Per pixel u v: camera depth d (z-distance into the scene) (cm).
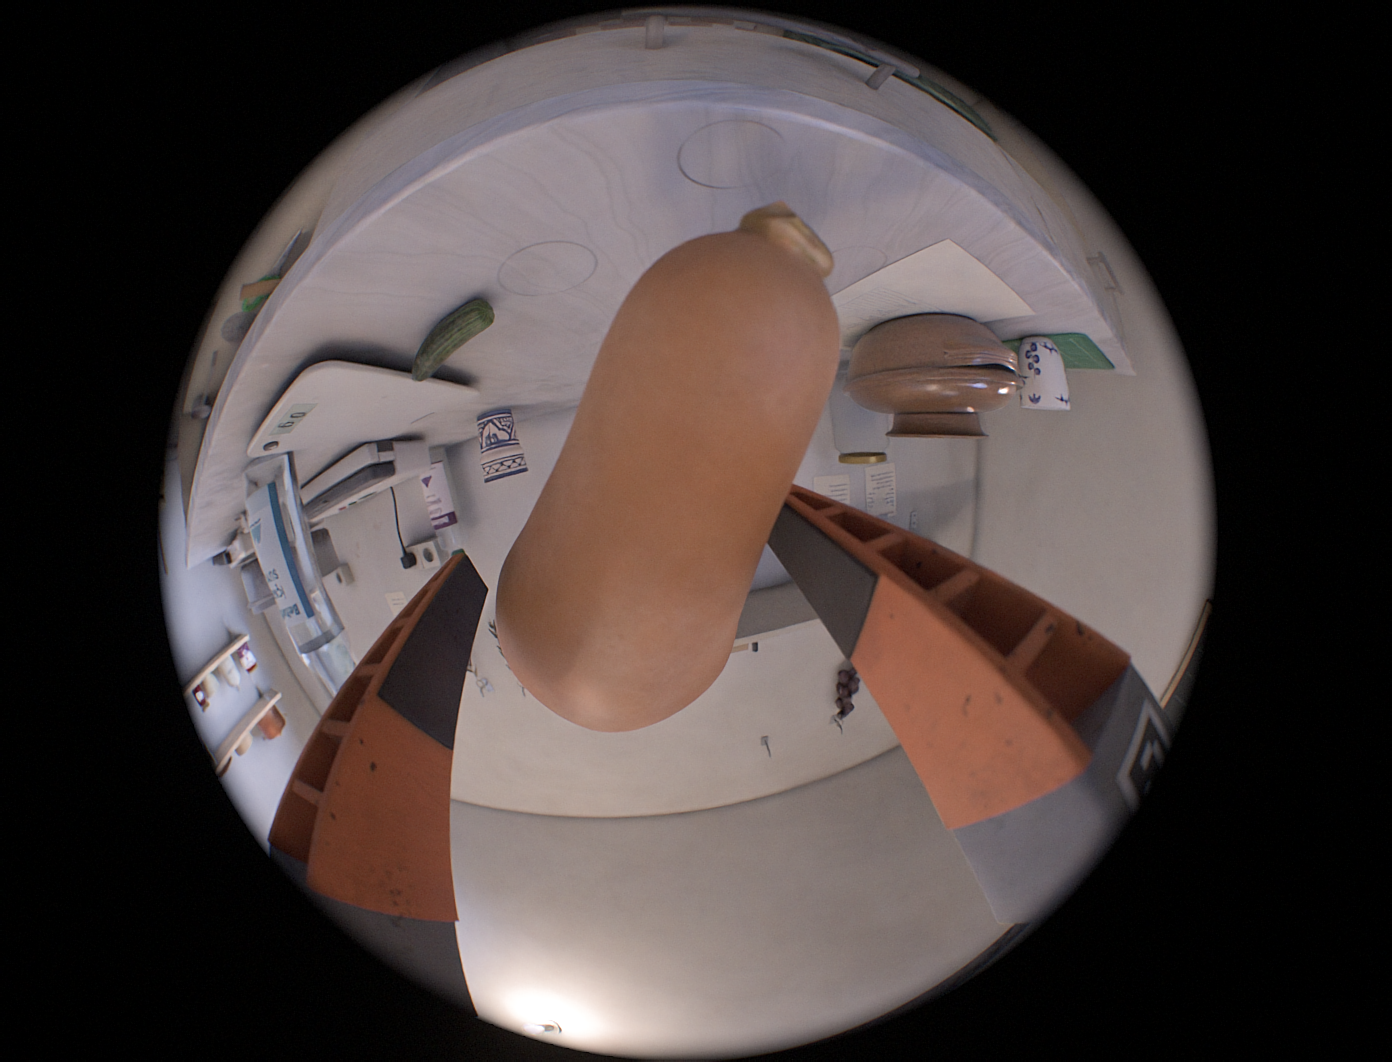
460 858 67.1
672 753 92.2
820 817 91.4
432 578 5.4
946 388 20.8
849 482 69.9
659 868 79.9
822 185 7.2
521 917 46.0
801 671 85.7
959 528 78.1
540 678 5.5
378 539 61.7
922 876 44.0
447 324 12.2
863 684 91.9
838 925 38.9
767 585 75.6
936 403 23.1
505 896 54.7
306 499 25.7
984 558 75.5
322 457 21.8
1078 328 9.4
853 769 110.2
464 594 5.8
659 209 9.3
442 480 52.2
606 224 9.7
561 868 76.6
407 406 20.2
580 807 102.8
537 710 81.9
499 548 66.6
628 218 9.6
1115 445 20.7
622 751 90.1
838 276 16.7
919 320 20.8
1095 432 26.4
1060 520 43.1
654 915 57.0
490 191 5.1
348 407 13.4
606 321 22.0
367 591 65.4
